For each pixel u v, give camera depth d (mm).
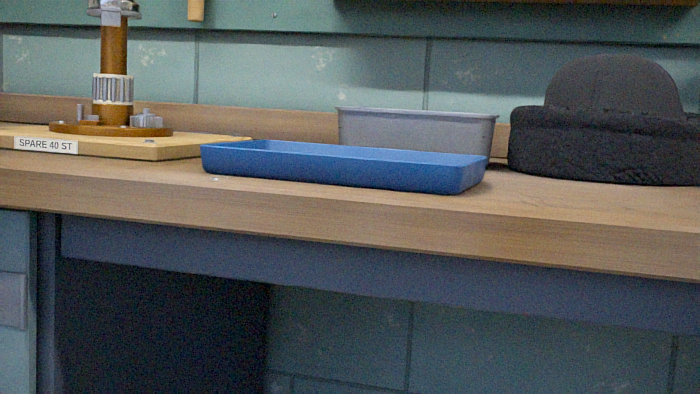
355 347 1446
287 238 770
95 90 1037
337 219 690
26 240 823
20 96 1561
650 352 1298
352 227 687
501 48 1315
